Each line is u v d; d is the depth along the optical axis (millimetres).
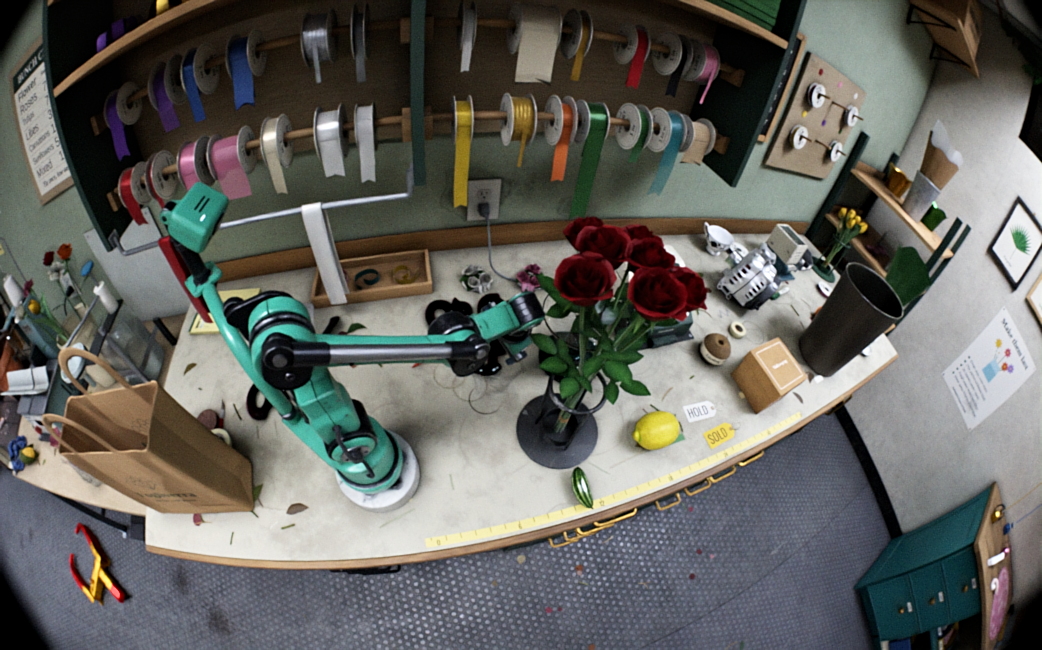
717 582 1166
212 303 403
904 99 847
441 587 1109
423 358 322
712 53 565
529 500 587
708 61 569
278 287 826
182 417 353
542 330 842
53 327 350
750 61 582
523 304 451
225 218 691
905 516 1116
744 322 946
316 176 715
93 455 214
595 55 662
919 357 1193
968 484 716
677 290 331
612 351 427
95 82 223
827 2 549
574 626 1049
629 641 1004
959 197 821
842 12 568
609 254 361
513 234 1008
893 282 847
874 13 540
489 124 740
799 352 895
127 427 338
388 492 520
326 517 507
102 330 425
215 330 694
